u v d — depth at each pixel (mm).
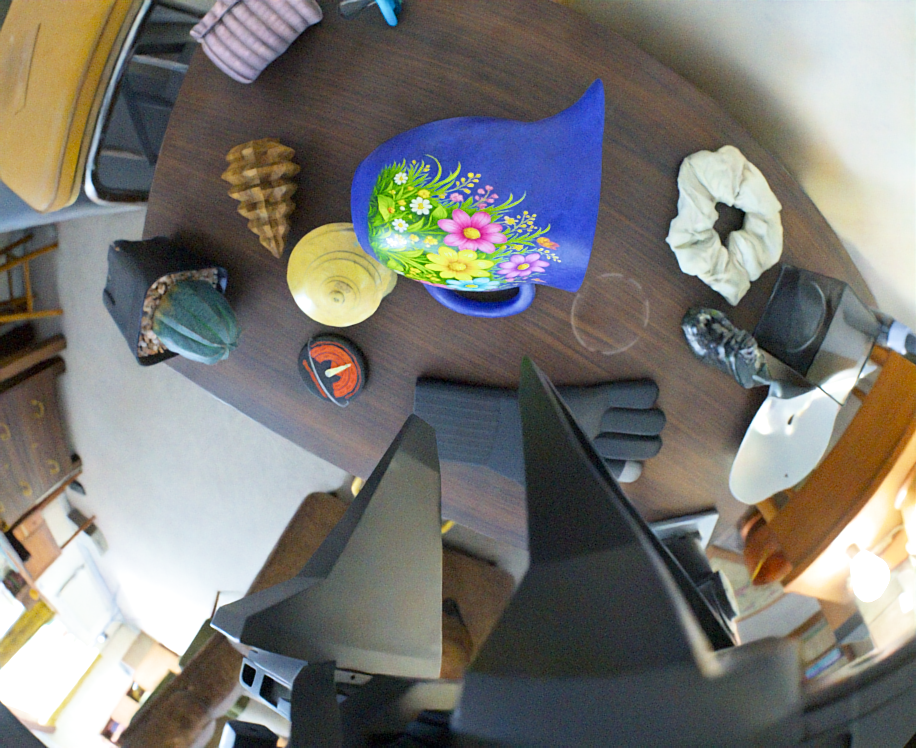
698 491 288
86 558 2280
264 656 72
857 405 494
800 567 271
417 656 79
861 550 228
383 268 258
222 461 1208
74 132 202
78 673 1927
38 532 1236
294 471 1142
